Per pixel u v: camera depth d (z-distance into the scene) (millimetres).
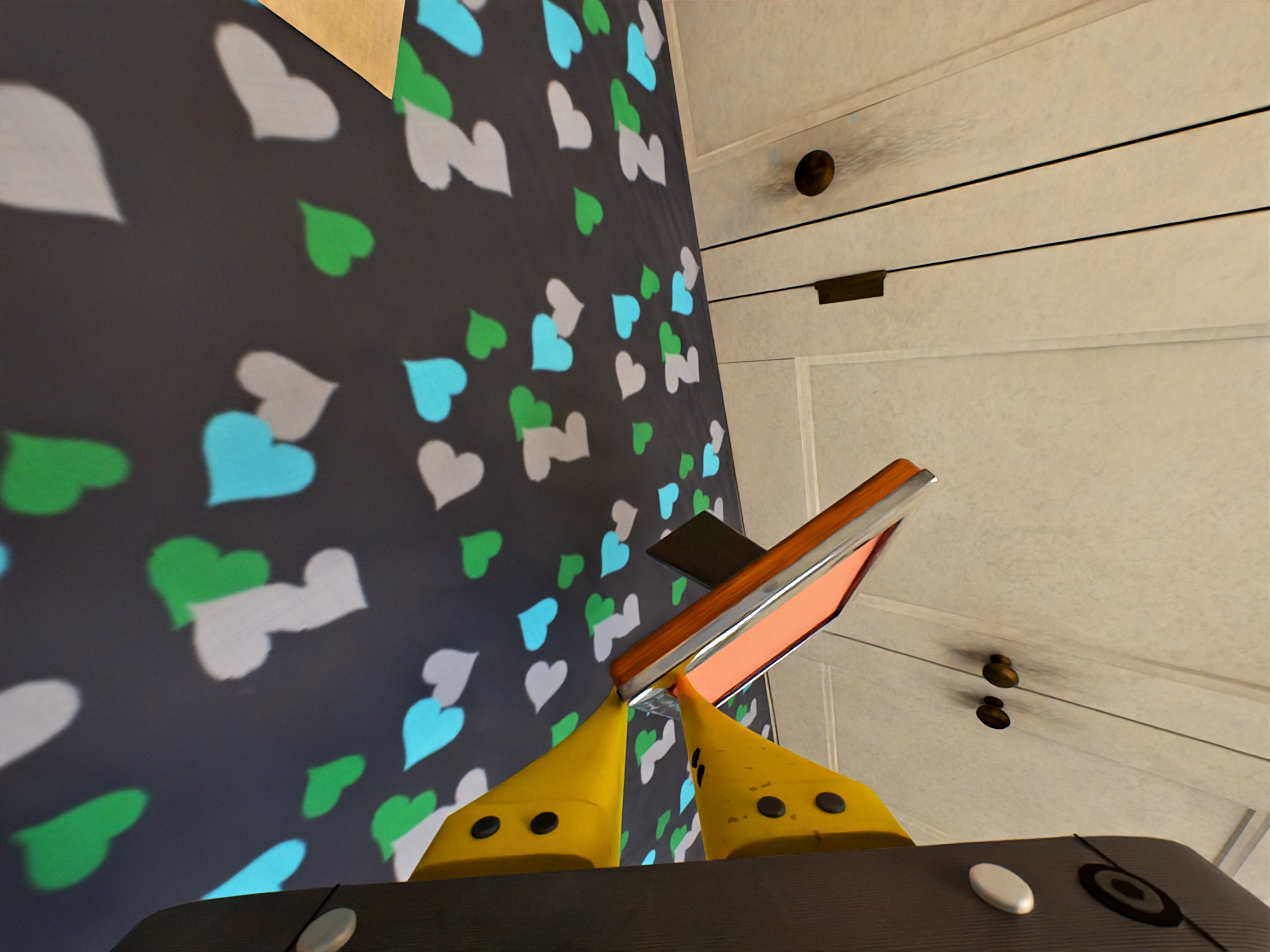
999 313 390
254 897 58
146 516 156
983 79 330
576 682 339
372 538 216
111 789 156
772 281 484
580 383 314
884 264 419
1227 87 276
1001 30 320
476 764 275
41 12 131
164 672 164
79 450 144
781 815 69
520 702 298
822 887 53
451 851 68
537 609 302
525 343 275
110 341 147
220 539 172
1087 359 379
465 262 239
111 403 148
